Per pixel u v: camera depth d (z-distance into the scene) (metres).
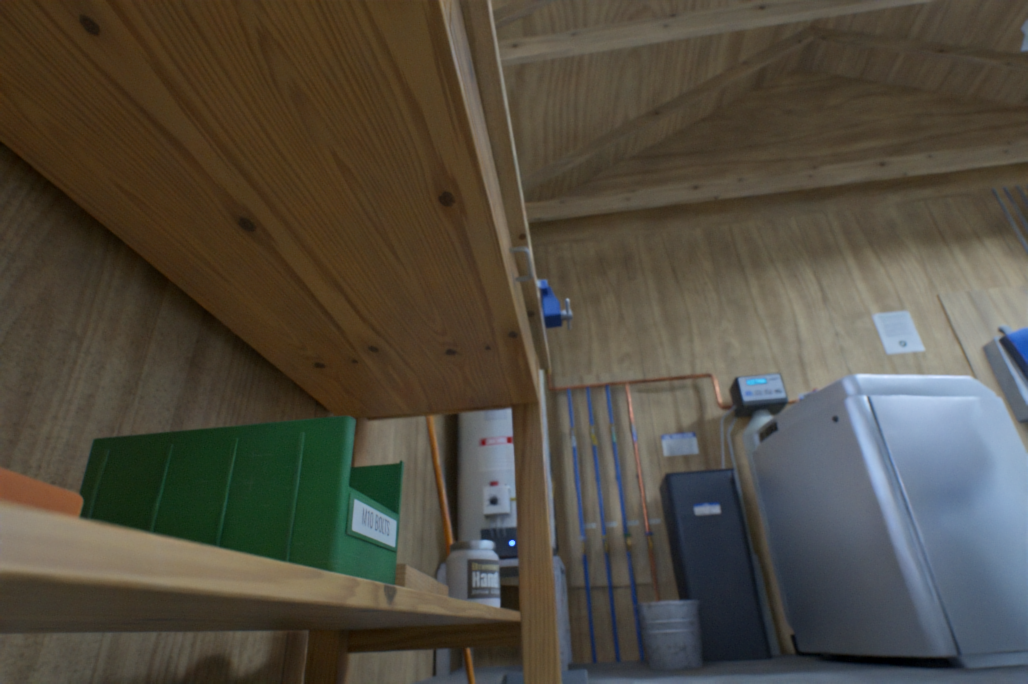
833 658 2.219
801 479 2.223
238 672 1.099
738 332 3.563
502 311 1.055
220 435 0.461
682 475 2.798
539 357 1.569
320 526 0.417
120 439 0.472
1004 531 1.850
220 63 0.581
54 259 0.786
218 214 0.784
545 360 1.588
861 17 4.017
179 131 0.655
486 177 0.772
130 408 0.895
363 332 1.104
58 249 0.794
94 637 0.791
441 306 1.030
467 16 0.694
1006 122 4.011
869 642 1.867
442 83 0.613
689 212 4.031
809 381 3.359
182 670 0.952
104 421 0.843
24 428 0.720
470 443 2.903
